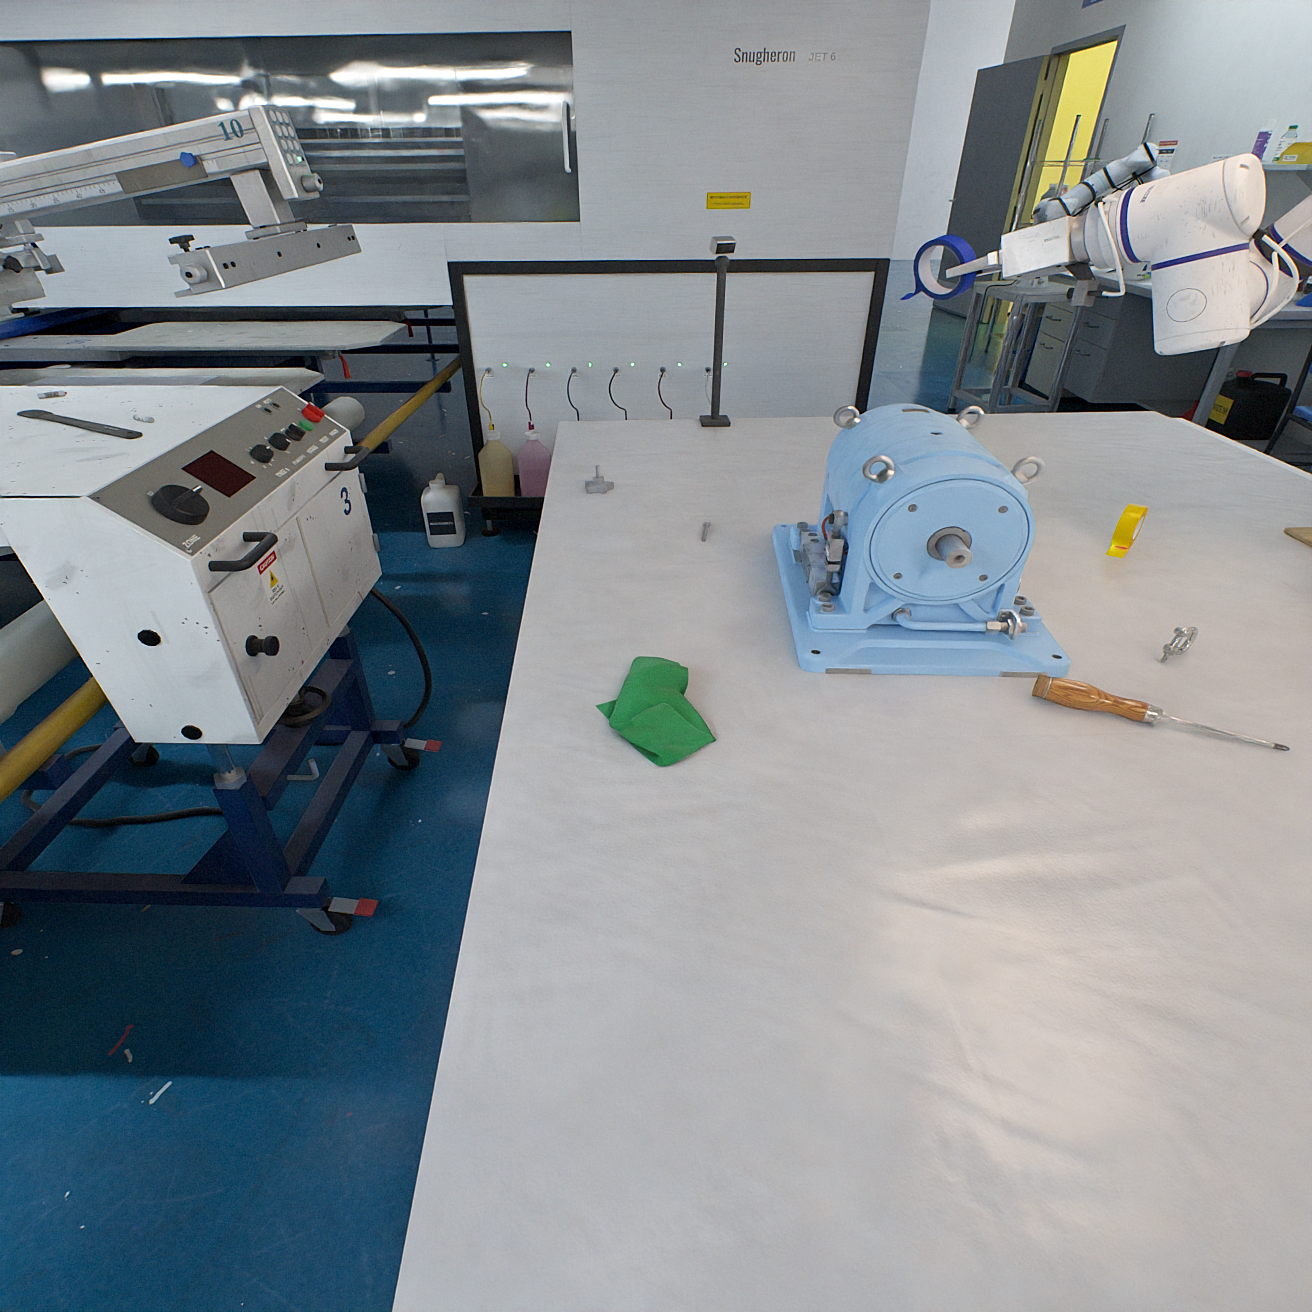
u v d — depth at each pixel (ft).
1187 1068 1.666
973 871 2.136
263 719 3.923
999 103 22.270
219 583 3.531
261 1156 3.903
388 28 7.435
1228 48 13.850
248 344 7.949
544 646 3.165
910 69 7.487
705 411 9.484
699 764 2.530
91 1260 3.536
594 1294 1.342
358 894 5.310
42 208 5.480
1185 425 5.727
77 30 7.520
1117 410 15.485
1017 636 3.067
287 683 4.153
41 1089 4.199
